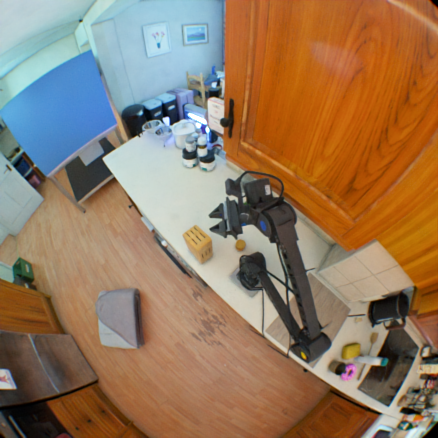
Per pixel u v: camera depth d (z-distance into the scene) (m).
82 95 1.132
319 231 0.867
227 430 0.788
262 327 0.663
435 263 0.194
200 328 1.409
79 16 0.672
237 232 0.473
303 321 0.358
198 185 1.072
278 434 0.686
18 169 2.020
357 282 0.559
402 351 0.407
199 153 1.020
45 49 1.034
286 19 0.145
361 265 0.499
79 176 2.121
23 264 1.419
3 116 0.552
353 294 0.616
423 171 0.133
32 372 0.402
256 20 0.180
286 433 0.674
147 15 1.250
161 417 0.864
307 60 0.187
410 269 0.287
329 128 0.252
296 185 0.411
